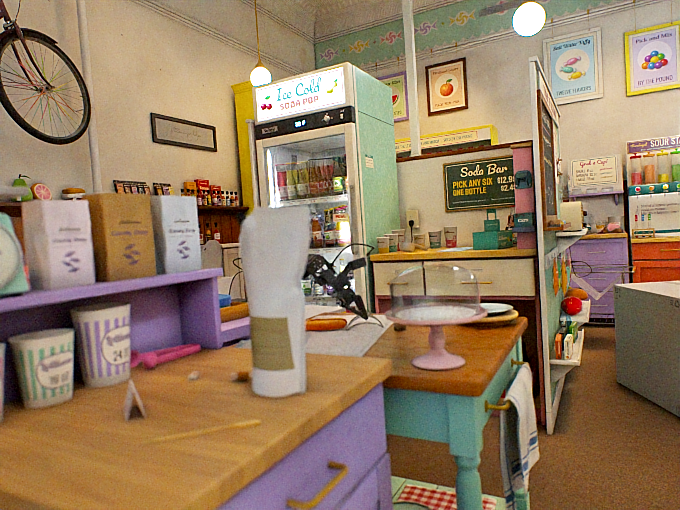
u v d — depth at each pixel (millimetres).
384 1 5736
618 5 4665
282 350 740
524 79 5139
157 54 4052
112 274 897
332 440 736
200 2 4520
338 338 1290
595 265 4420
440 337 994
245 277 815
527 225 2322
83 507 466
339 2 5892
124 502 470
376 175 2997
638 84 4646
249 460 546
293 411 681
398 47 5780
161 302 1096
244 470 538
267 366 747
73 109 3383
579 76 4880
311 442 684
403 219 3353
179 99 4248
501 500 1455
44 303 750
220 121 4700
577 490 1840
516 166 2384
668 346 2475
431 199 3246
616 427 2357
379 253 2859
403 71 5752
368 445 845
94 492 493
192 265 1072
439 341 993
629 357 2838
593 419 2467
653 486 1832
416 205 3300
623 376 2917
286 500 627
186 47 4343
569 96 4936
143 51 3927
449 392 893
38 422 707
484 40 5282
